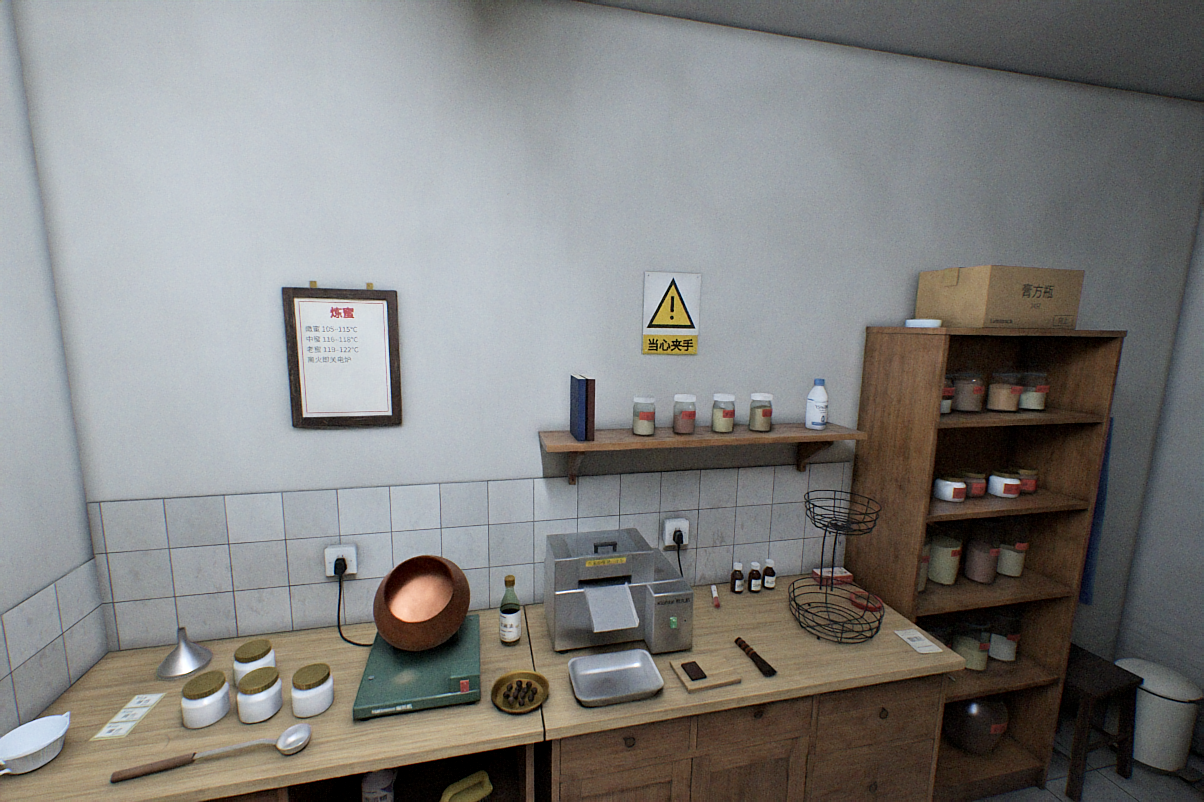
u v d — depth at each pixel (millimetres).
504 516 1687
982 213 1944
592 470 1741
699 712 1318
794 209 1763
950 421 1653
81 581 1381
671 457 1802
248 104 1356
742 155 1690
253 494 1500
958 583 1937
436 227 1508
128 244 1343
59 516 1321
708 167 1670
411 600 1452
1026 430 2062
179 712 1256
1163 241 2175
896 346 1771
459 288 1550
